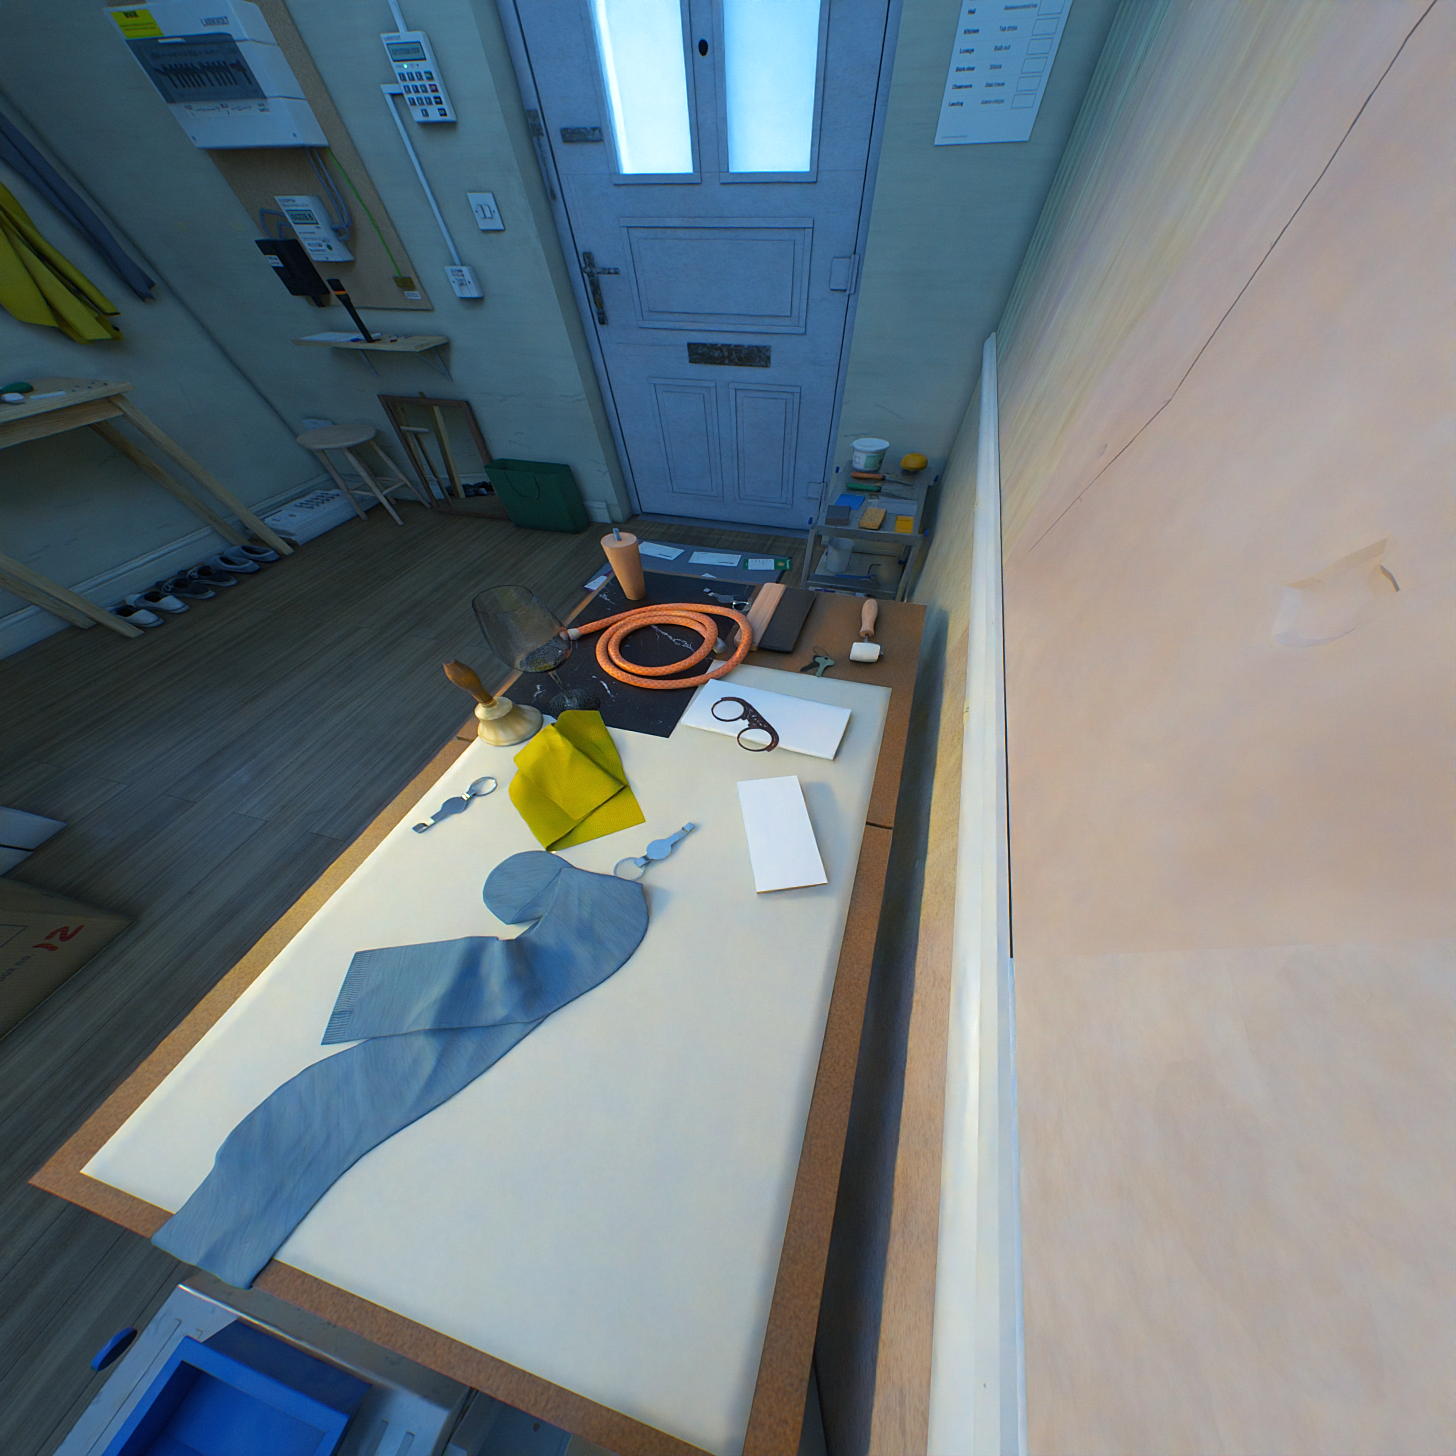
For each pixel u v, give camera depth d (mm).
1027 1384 181
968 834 356
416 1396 409
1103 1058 191
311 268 1673
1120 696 252
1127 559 286
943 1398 194
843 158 1256
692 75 1193
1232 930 154
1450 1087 98
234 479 2228
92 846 1248
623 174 1377
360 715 1548
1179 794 192
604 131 1312
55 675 1686
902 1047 422
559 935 443
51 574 1809
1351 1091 113
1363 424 160
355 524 2414
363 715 1548
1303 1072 123
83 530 1851
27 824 1222
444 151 1346
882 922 637
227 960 1062
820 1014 410
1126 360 377
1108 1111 181
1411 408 146
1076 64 998
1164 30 551
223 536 2234
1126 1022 185
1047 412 567
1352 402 167
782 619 752
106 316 1762
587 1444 289
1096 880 227
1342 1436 98
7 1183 827
